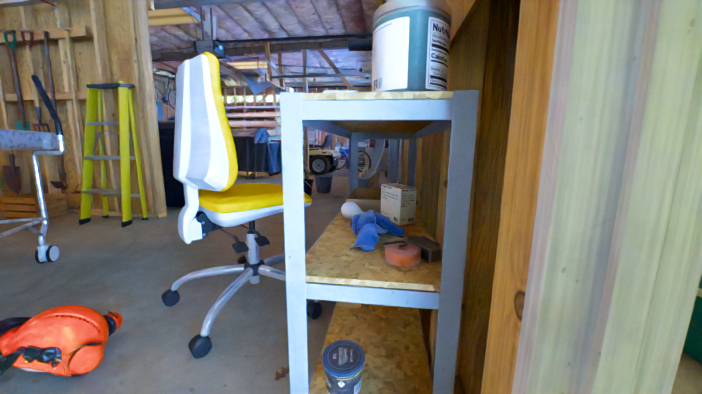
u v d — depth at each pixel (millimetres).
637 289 211
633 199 201
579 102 206
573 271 226
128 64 2379
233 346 894
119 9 2309
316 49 5390
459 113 391
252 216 958
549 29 231
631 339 218
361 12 4381
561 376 242
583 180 214
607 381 226
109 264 1496
